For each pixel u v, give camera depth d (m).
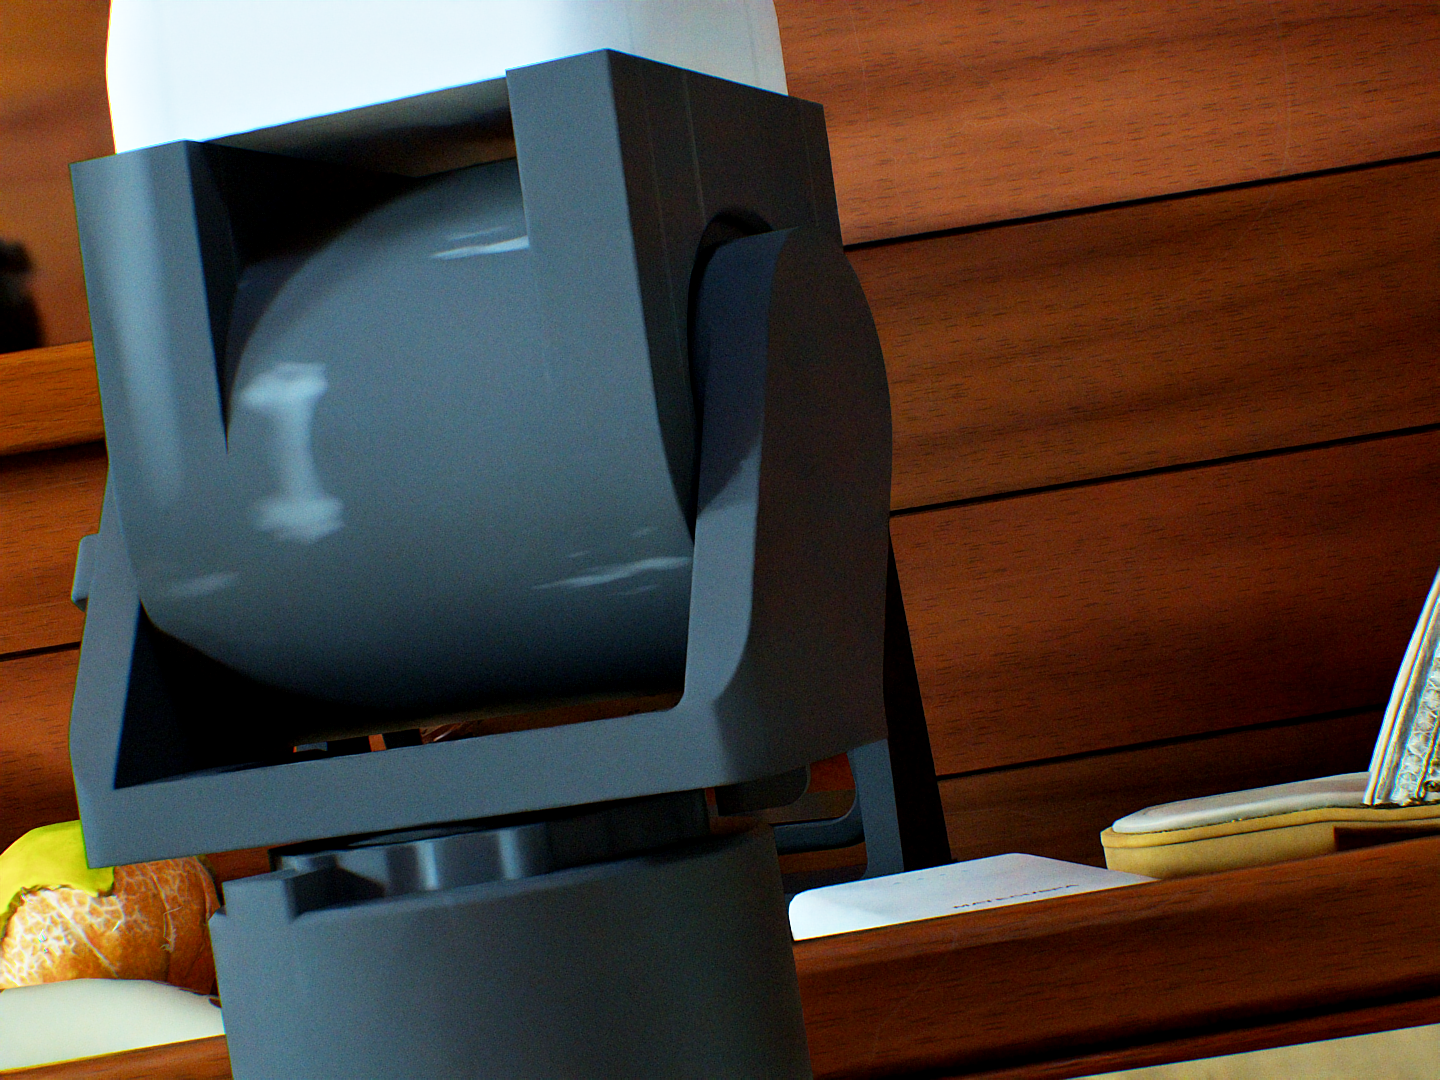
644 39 0.408
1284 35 1.268
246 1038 0.404
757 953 0.406
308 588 0.417
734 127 0.428
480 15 0.407
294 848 0.421
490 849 0.397
